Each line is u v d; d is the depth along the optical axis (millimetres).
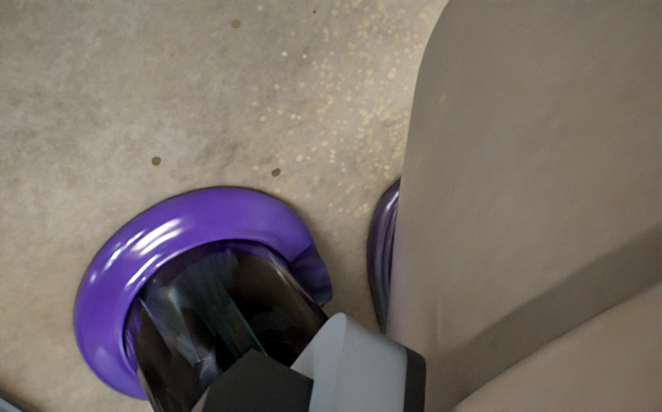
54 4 311
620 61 88
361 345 70
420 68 133
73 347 383
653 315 57
